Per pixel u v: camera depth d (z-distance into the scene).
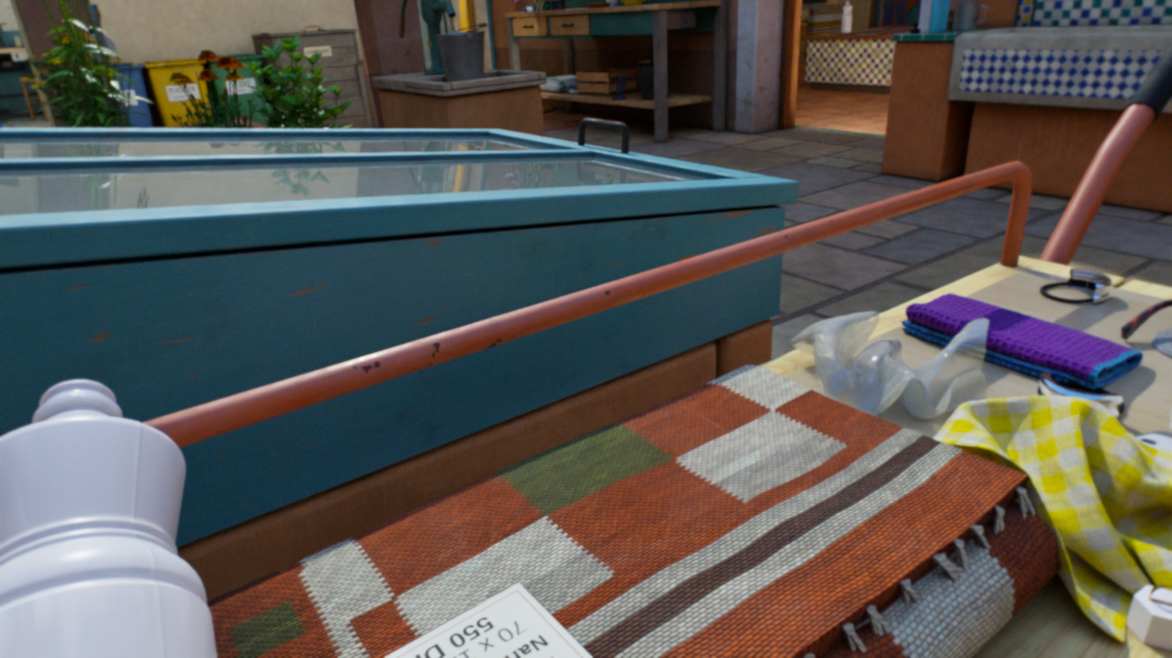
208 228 0.479
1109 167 0.846
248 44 5.879
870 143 4.278
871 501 0.366
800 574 0.322
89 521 0.269
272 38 5.401
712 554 0.338
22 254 0.427
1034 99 2.876
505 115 3.753
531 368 0.666
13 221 0.433
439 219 0.571
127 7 5.366
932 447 0.408
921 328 0.664
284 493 0.564
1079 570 0.391
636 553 0.341
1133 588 0.369
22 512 0.267
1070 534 0.384
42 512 0.267
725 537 0.348
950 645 0.311
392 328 0.575
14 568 0.247
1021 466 0.422
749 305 0.815
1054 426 0.420
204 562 0.543
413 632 0.307
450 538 0.358
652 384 0.763
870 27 9.616
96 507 0.275
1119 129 0.858
